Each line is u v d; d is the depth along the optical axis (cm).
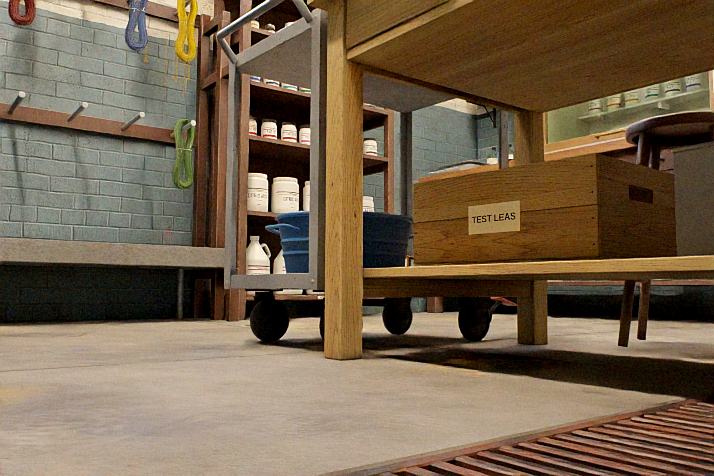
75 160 303.8
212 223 339.8
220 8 350.6
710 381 108.0
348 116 143.6
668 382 106.9
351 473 53.9
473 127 476.7
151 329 238.5
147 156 325.2
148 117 326.8
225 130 319.7
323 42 156.3
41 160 294.6
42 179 294.4
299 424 72.9
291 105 360.3
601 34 128.6
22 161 289.7
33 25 296.0
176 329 239.6
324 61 156.1
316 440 65.2
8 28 289.4
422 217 146.9
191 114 341.2
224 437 66.3
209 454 59.4
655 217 128.9
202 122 338.9
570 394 94.6
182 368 123.2
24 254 246.9
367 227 170.5
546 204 122.2
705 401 89.9
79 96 306.7
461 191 138.5
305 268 171.3
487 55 140.8
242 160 317.7
